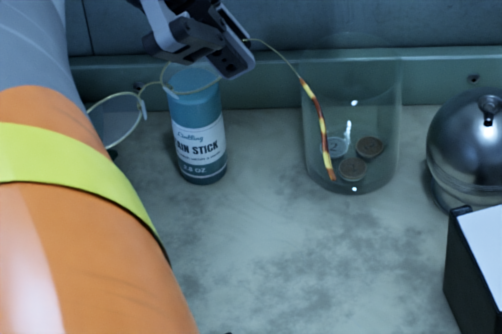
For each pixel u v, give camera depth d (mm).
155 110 1148
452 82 1110
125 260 308
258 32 1096
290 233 1043
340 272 1012
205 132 1034
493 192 990
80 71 1112
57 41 400
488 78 1105
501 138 974
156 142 1123
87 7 1079
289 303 994
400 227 1040
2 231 292
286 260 1024
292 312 988
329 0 1066
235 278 1014
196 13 690
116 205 327
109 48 1115
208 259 1029
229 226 1052
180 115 1020
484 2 1063
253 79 1114
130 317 292
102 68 1109
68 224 302
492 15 1074
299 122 1129
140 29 1097
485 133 975
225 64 723
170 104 1022
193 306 998
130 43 1110
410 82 1112
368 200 1062
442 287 995
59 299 282
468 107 990
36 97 343
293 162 1096
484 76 1104
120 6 1077
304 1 1068
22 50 361
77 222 305
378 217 1048
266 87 1121
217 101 1022
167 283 321
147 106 1143
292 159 1099
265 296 1000
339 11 1075
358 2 1067
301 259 1023
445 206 1046
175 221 1059
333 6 1071
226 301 999
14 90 338
